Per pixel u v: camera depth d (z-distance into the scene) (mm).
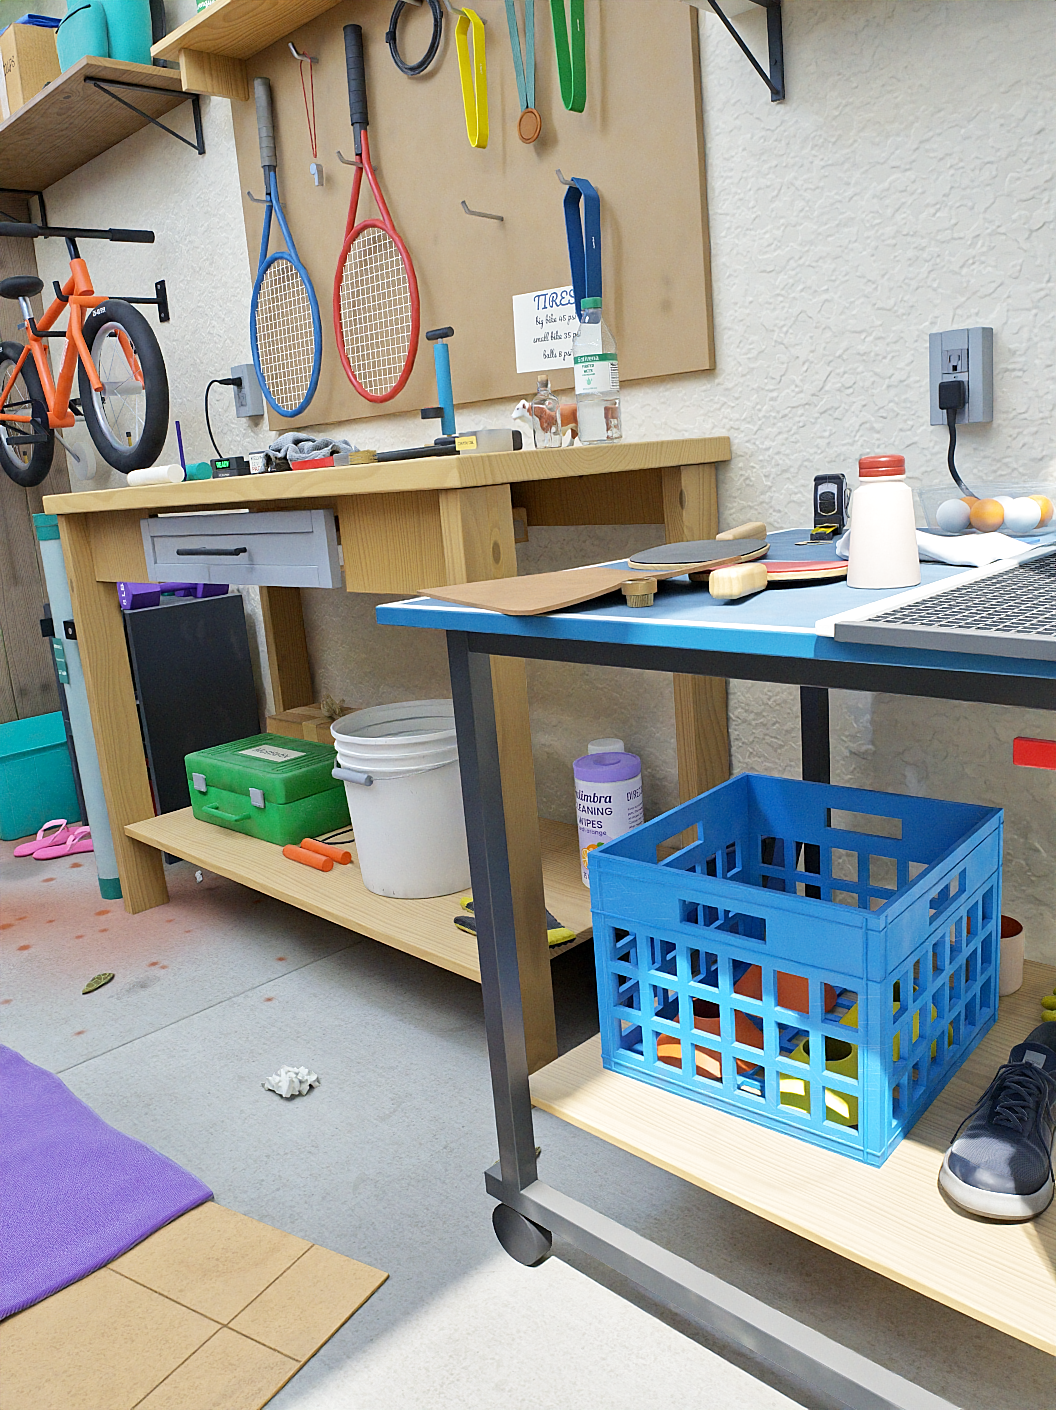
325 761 2157
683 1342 1098
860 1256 914
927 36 1332
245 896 2408
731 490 1687
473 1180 1385
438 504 1417
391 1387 1071
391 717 1960
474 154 1881
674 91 1578
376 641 2424
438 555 1439
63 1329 1167
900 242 1417
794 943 1027
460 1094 1581
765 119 1511
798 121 1477
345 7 2029
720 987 1097
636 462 1514
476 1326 1143
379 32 1980
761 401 1616
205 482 1706
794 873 1390
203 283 2616
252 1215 1348
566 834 2045
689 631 808
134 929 2272
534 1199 1182
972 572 880
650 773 1933
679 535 1647
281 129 2243
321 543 1585
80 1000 1967
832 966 1005
